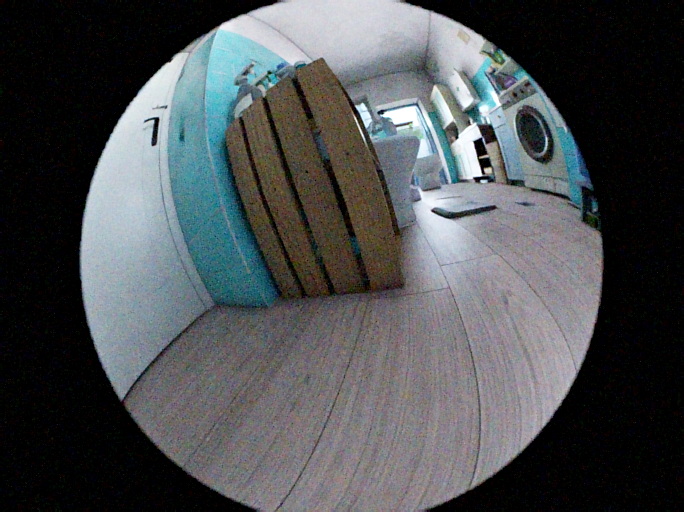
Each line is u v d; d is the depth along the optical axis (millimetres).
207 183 295
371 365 169
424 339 174
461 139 1658
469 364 112
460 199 906
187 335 360
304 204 288
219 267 415
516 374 62
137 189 212
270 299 407
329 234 298
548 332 59
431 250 391
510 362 79
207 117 216
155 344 246
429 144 2970
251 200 321
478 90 723
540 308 93
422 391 113
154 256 325
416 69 1543
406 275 330
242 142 264
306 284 369
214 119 240
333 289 367
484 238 329
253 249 384
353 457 67
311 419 116
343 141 219
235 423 103
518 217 336
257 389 163
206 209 333
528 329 89
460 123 1545
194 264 501
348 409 122
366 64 1515
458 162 2225
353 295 333
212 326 383
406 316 225
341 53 1144
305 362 202
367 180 237
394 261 280
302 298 392
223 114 264
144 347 190
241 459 50
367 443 79
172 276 396
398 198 656
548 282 105
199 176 297
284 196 293
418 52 931
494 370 86
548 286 100
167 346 303
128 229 198
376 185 236
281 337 270
